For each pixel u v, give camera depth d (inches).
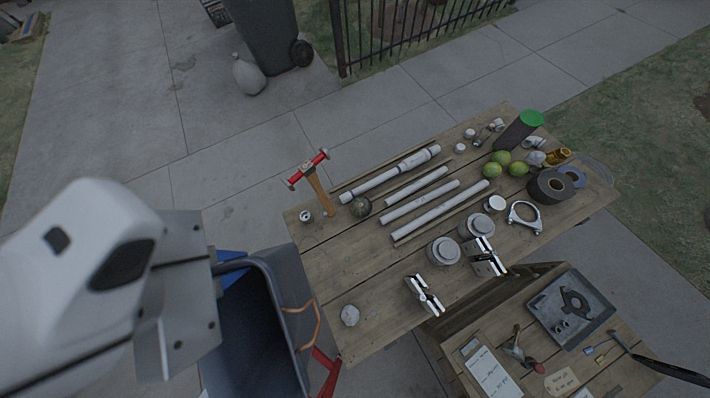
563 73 73.82
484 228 22.11
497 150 28.98
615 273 47.68
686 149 59.26
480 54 81.15
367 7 101.46
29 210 67.33
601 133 63.46
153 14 114.45
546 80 73.09
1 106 91.98
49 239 4.24
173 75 90.67
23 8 130.51
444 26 91.09
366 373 43.75
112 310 4.48
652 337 42.58
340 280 24.10
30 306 3.73
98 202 4.52
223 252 9.24
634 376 27.39
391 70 81.31
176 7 115.71
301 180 64.12
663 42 76.26
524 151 29.12
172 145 74.07
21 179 72.98
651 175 56.96
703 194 53.87
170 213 7.33
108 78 93.42
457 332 30.83
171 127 77.78
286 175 65.28
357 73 82.90
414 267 24.06
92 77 94.67
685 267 47.49
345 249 25.50
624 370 27.70
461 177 28.24
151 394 45.09
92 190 4.72
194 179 67.34
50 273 4.03
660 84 69.31
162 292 6.02
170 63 94.47
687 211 52.48
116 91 89.14
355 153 66.67
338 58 74.06
